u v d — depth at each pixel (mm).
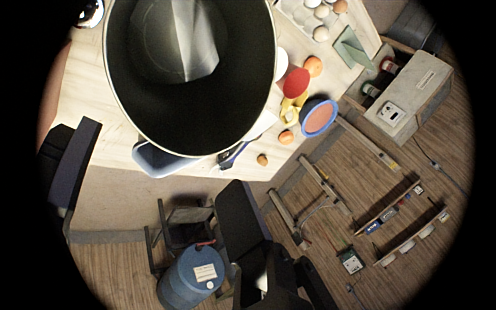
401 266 1811
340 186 2491
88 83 401
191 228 2712
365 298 1978
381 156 1989
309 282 78
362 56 616
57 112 398
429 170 1818
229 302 2173
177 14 333
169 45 355
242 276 80
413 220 1838
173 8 324
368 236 2130
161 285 1709
